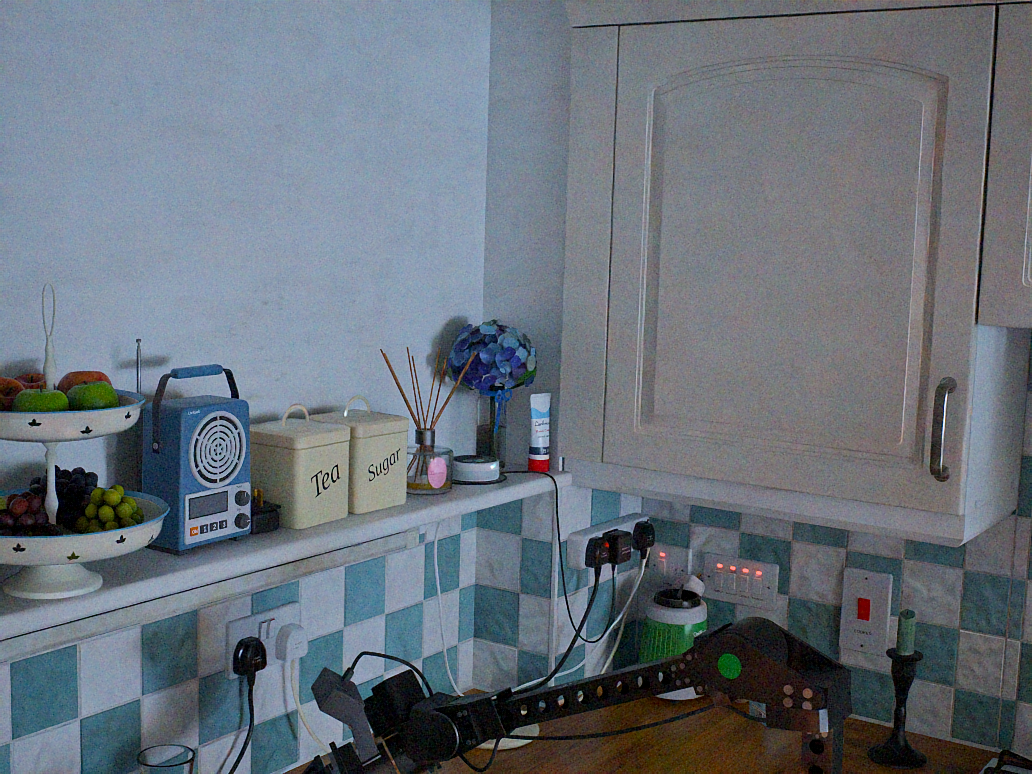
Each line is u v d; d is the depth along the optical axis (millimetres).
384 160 2156
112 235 1734
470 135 2334
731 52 2078
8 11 1578
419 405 2290
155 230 1790
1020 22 1833
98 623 1569
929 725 2312
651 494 2259
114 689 1798
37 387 1536
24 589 1496
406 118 2190
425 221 2256
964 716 2276
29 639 1492
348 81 2069
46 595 1491
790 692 1338
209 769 1956
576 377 2288
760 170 2068
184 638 1893
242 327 1937
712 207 2119
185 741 1912
